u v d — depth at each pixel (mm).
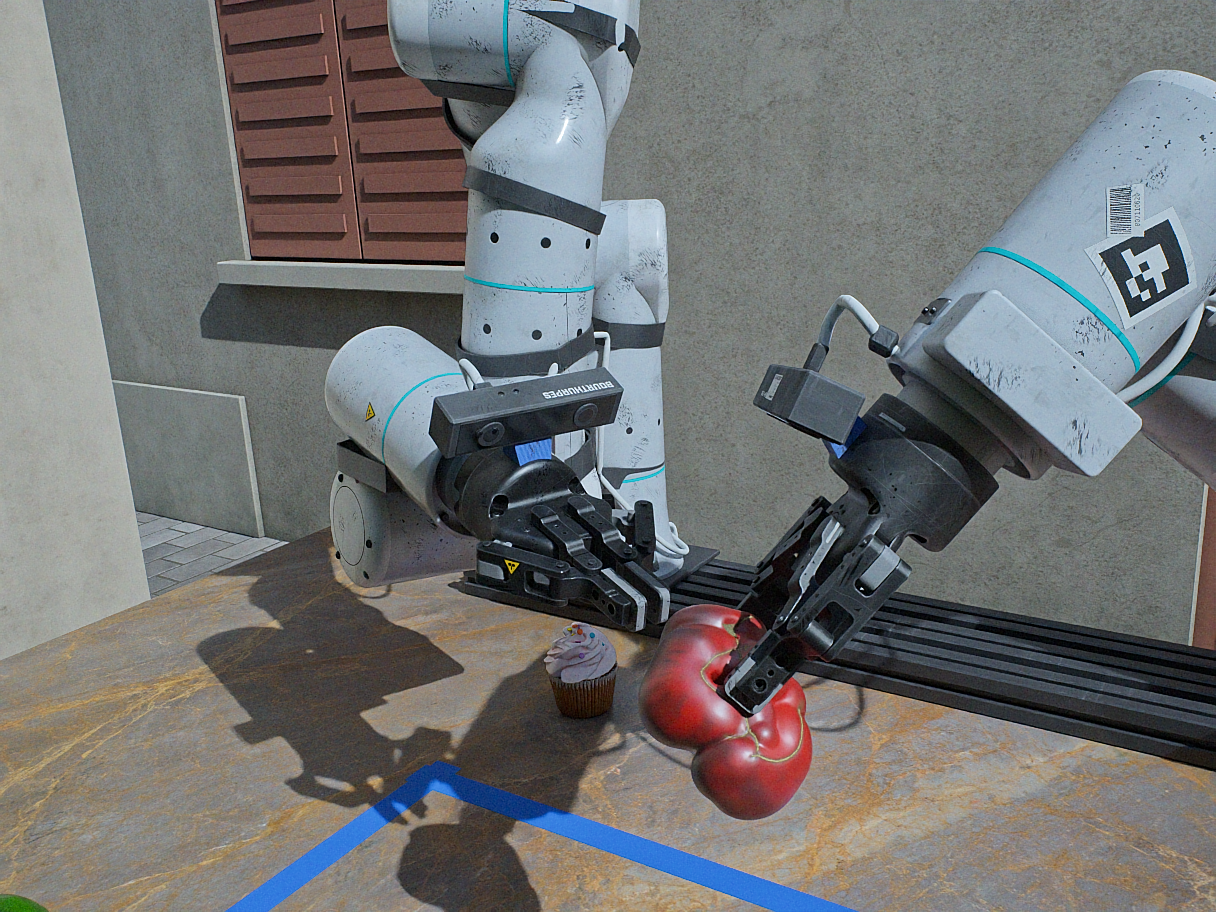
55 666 1237
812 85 2372
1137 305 514
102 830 928
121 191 3777
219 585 1447
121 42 3575
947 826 876
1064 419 502
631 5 819
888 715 1045
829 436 506
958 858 838
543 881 835
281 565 1507
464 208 3006
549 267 835
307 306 3418
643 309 1198
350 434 836
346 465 847
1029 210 542
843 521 567
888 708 1057
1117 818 876
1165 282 513
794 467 2634
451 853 874
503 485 688
